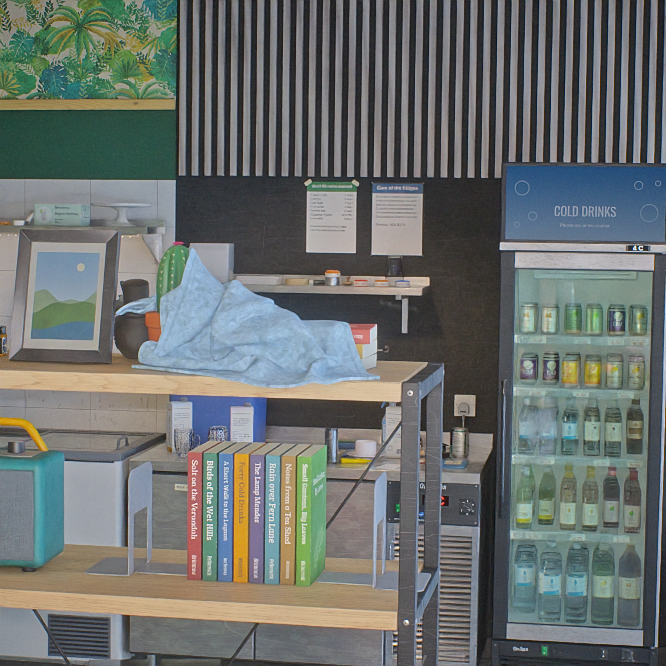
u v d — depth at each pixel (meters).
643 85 6.295
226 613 2.269
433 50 6.413
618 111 6.319
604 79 6.320
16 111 6.762
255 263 6.625
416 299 6.518
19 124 6.763
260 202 6.603
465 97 6.421
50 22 6.708
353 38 6.466
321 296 6.586
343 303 6.572
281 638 5.982
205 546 2.397
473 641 5.880
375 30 6.466
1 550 2.424
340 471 5.897
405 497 2.211
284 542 2.375
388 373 2.329
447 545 5.873
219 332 2.319
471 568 5.862
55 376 2.289
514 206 5.748
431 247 6.492
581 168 5.697
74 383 2.285
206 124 6.598
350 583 2.390
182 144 6.622
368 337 2.317
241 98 6.583
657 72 6.282
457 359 6.505
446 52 6.404
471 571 5.863
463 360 6.501
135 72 6.658
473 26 6.378
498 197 6.430
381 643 5.916
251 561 2.386
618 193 5.680
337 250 6.559
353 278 6.541
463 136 6.434
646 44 6.282
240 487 2.381
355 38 6.466
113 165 6.703
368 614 2.232
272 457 2.369
